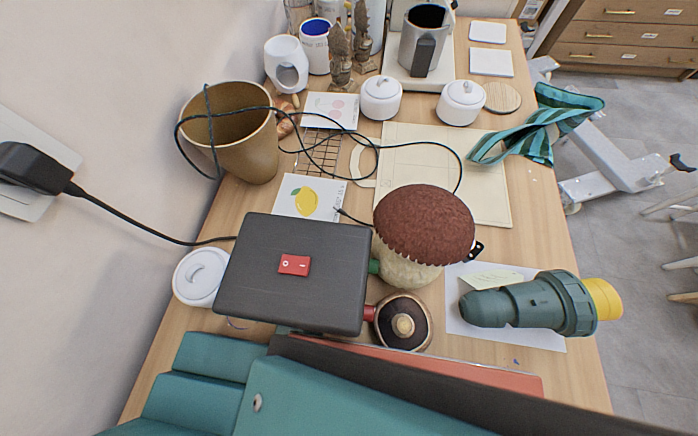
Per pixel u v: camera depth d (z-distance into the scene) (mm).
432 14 566
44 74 240
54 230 263
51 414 281
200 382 303
